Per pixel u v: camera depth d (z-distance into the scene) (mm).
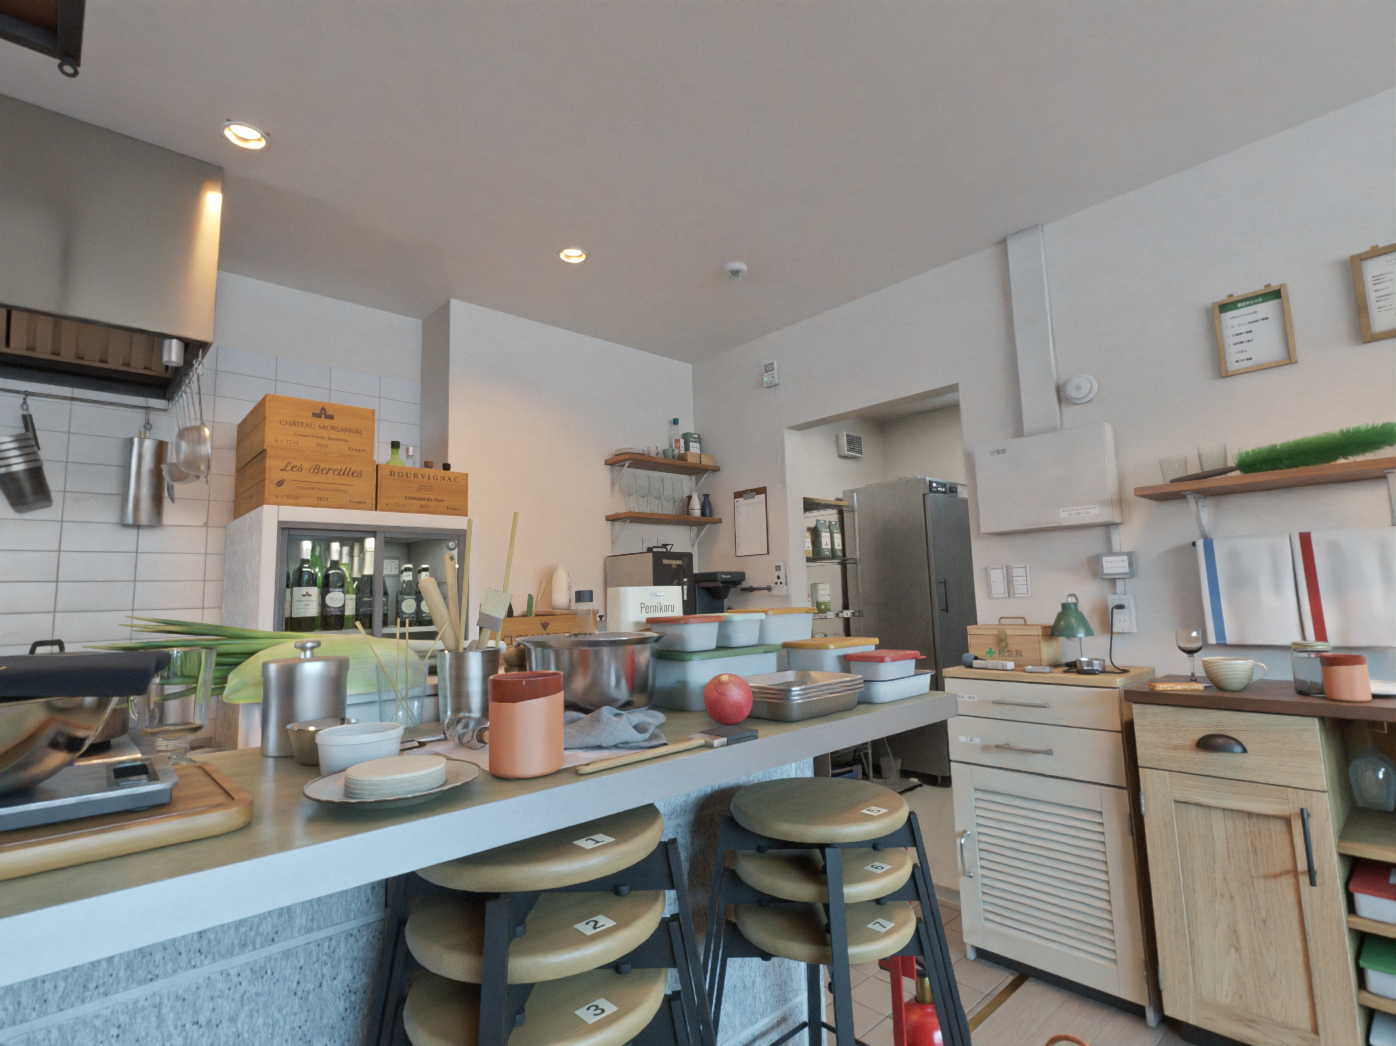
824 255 2724
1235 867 1704
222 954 757
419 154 2041
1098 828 1978
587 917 716
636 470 3591
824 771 1445
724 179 2209
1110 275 2376
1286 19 1647
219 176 2060
